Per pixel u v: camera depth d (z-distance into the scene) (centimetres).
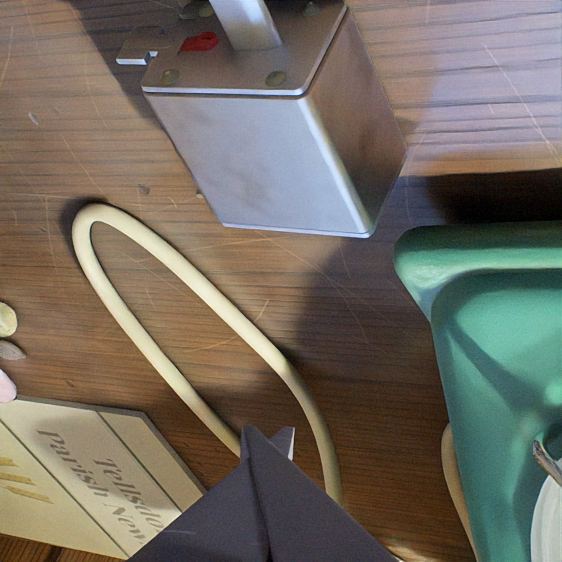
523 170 34.1
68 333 51.4
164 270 44.9
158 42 33.1
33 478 64.9
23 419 59.3
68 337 51.7
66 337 51.8
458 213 36.5
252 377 48.7
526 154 33.6
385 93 33.7
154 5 34.3
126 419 55.1
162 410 53.9
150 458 57.5
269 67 31.0
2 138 42.1
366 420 48.1
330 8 31.6
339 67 31.4
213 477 57.4
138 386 52.9
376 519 54.6
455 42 31.4
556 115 32.1
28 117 40.6
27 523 70.8
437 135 34.3
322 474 53.1
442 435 46.9
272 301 43.9
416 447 48.3
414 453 48.7
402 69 32.8
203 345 48.1
